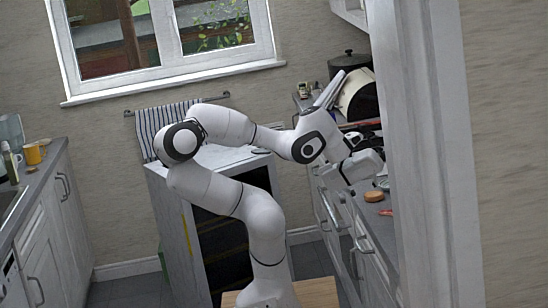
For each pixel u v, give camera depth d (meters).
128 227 4.518
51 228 3.642
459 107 0.798
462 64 0.785
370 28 1.513
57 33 4.294
